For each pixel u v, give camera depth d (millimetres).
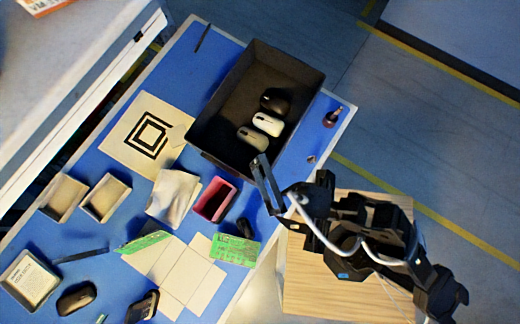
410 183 1790
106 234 867
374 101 1929
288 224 491
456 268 1665
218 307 812
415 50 2017
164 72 998
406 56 2008
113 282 833
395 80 1965
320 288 963
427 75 1970
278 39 2059
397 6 1819
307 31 2071
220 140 921
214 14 2120
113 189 896
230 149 913
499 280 1645
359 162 1828
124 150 930
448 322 549
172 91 980
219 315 807
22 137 357
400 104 1921
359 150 1848
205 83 985
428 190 1778
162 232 808
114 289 828
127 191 877
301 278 972
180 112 959
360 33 2060
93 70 418
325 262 974
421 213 1744
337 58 2013
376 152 1842
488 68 1824
